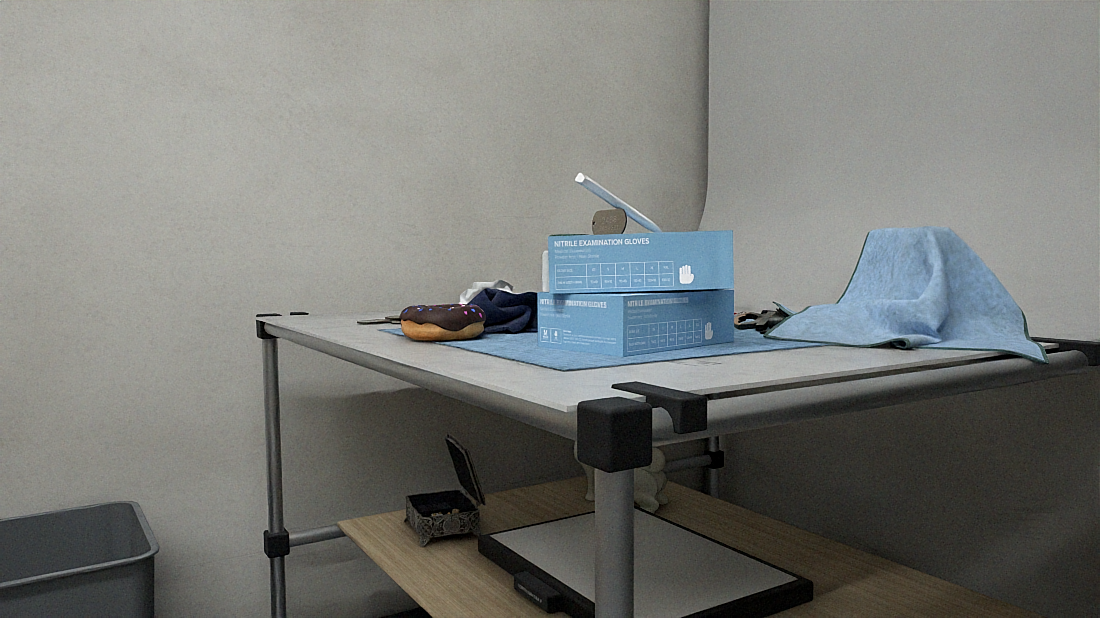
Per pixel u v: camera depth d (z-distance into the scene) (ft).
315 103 4.628
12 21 3.833
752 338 2.864
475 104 5.178
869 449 5.127
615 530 1.586
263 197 4.503
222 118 4.363
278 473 4.313
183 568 4.392
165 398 4.293
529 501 4.834
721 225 5.628
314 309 4.696
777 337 2.802
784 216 5.156
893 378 2.075
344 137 4.731
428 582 3.634
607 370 2.112
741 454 6.108
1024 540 4.316
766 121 5.341
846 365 2.177
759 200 5.388
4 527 3.787
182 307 4.311
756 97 5.408
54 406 4.020
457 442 4.296
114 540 4.049
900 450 4.936
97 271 4.086
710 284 2.475
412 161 4.969
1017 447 4.326
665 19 5.982
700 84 6.206
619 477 1.579
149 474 4.273
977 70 4.110
